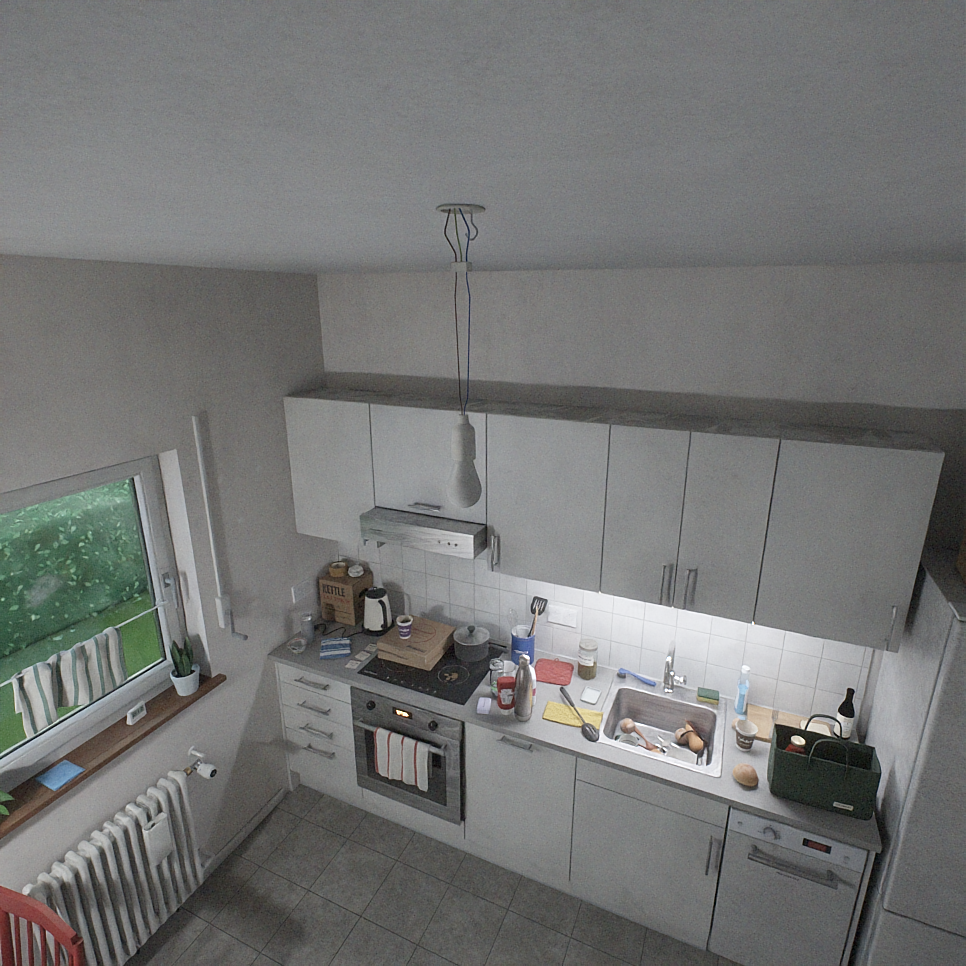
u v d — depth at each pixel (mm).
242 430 2683
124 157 568
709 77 359
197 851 2569
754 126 458
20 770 2079
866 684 2422
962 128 460
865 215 916
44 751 2146
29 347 1859
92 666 2224
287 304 2845
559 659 2965
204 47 321
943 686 1707
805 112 424
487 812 2712
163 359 2283
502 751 2576
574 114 431
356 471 2818
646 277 2358
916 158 556
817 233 1155
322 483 2927
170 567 2561
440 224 1049
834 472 1968
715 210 875
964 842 1795
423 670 2865
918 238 1233
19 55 333
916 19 284
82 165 603
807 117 435
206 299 2427
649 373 2453
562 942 2520
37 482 1927
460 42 313
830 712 2505
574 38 307
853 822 2036
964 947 1881
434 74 357
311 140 505
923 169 601
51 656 2108
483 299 2670
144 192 752
